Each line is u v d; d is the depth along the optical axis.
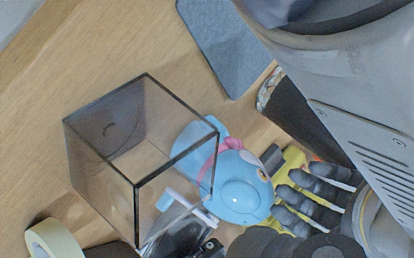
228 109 0.595
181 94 0.517
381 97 0.160
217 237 0.779
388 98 0.159
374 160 0.210
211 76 0.536
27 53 0.375
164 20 0.442
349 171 0.512
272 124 0.696
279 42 0.158
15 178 0.424
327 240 0.119
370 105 0.170
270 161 0.725
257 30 0.166
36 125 0.408
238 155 0.531
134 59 0.443
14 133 0.397
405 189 0.217
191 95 0.530
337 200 0.518
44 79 0.388
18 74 0.372
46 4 0.383
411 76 0.150
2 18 0.421
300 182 0.517
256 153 0.711
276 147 0.720
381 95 0.159
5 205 0.433
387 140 0.184
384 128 0.177
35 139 0.415
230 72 0.550
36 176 0.439
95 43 0.403
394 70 0.147
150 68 0.463
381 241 0.339
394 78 0.150
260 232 0.126
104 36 0.405
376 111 0.171
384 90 0.156
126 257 0.563
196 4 0.453
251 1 0.150
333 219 0.513
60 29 0.374
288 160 0.748
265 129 0.690
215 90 0.555
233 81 0.563
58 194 0.472
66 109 0.420
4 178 0.415
